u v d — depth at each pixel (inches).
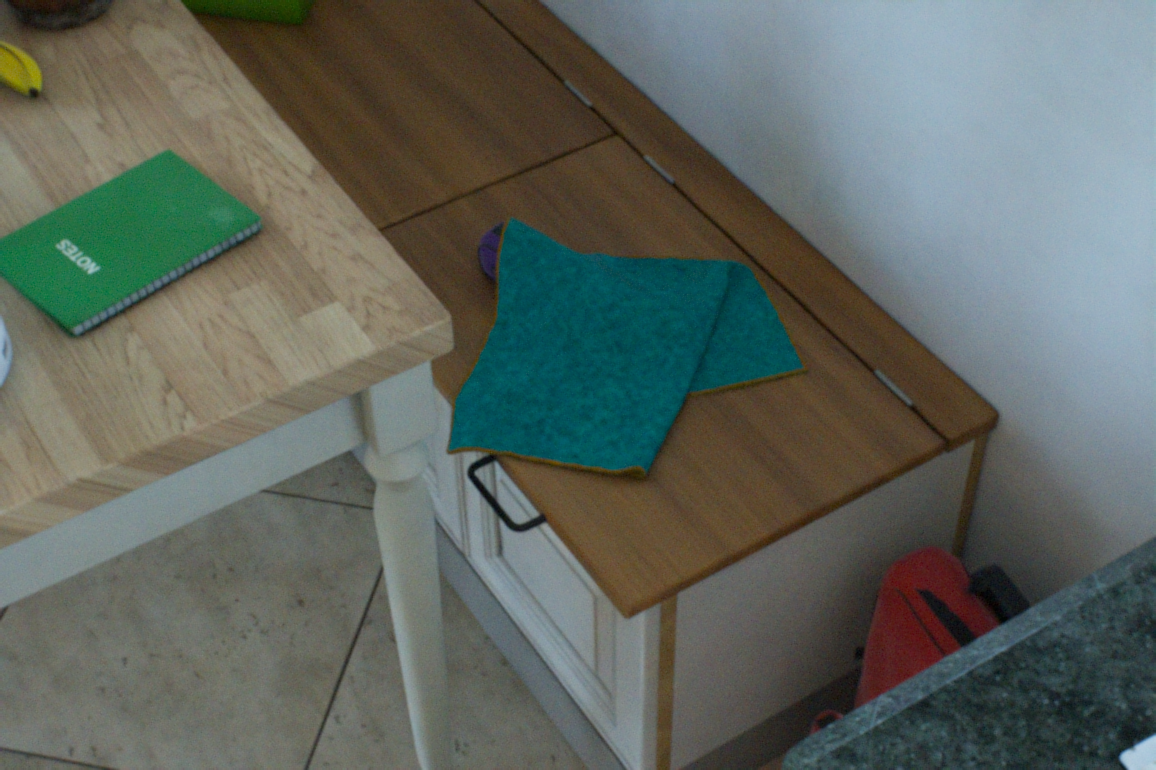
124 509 61.67
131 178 67.38
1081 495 72.76
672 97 88.85
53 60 73.54
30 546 60.30
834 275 81.32
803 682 81.41
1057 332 69.83
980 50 67.04
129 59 73.52
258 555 93.74
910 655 72.79
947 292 75.16
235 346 61.65
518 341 77.96
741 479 72.81
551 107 90.40
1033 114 65.89
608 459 73.18
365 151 88.12
